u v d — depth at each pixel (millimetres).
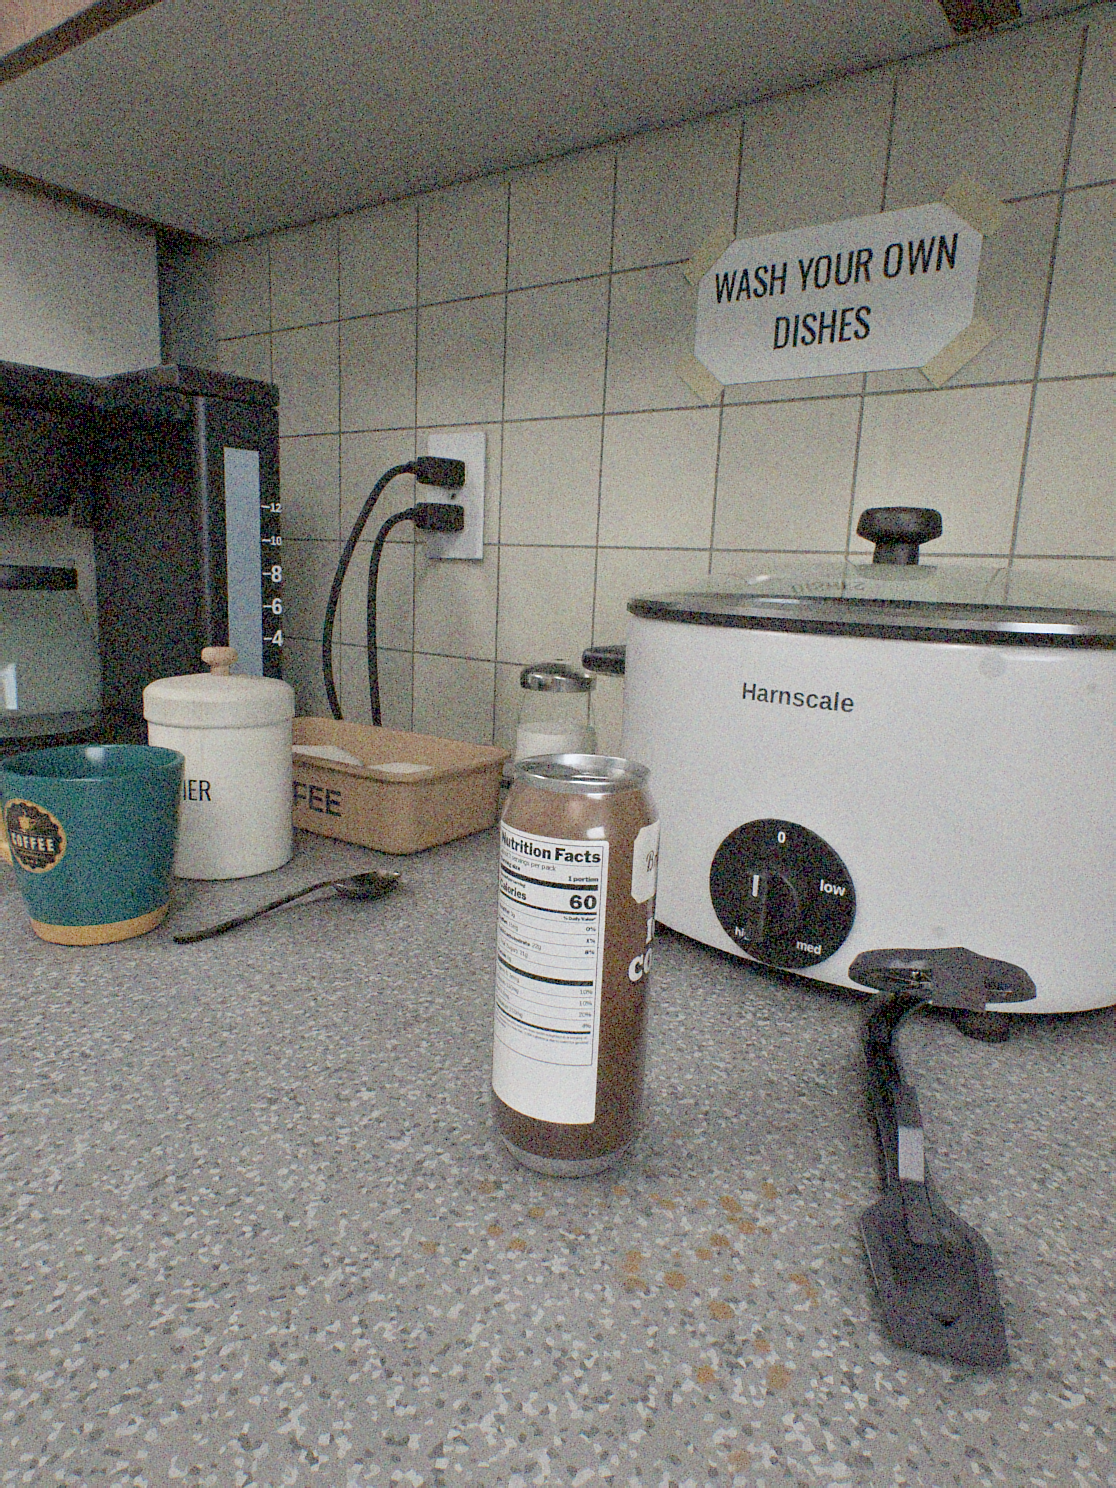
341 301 941
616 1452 216
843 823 417
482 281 836
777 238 677
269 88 688
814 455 681
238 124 748
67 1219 283
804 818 427
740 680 439
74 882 460
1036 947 404
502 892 302
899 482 649
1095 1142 344
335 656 1013
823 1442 221
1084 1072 393
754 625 430
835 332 661
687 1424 224
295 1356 238
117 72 678
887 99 625
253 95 700
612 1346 244
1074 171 570
